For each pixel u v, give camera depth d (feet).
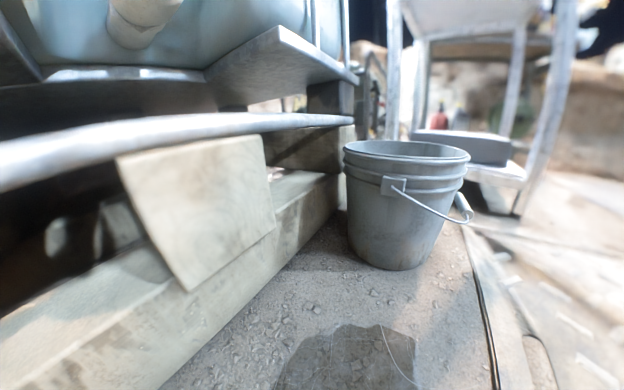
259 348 0.650
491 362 0.457
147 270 0.534
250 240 0.658
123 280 0.474
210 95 1.425
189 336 0.563
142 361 0.394
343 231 1.494
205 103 1.759
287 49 0.709
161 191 0.362
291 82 1.341
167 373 0.468
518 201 1.307
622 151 1.732
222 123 0.507
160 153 0.351
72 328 0.273
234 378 0.526
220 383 0.502
